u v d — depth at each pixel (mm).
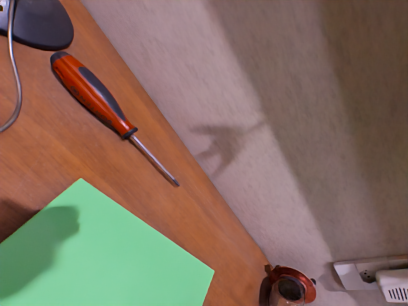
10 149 146
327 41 184
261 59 205
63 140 173
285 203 311
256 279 358
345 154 241
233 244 327
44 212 146
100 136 198
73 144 179
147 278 195
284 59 200
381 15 165
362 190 264
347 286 381
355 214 289
